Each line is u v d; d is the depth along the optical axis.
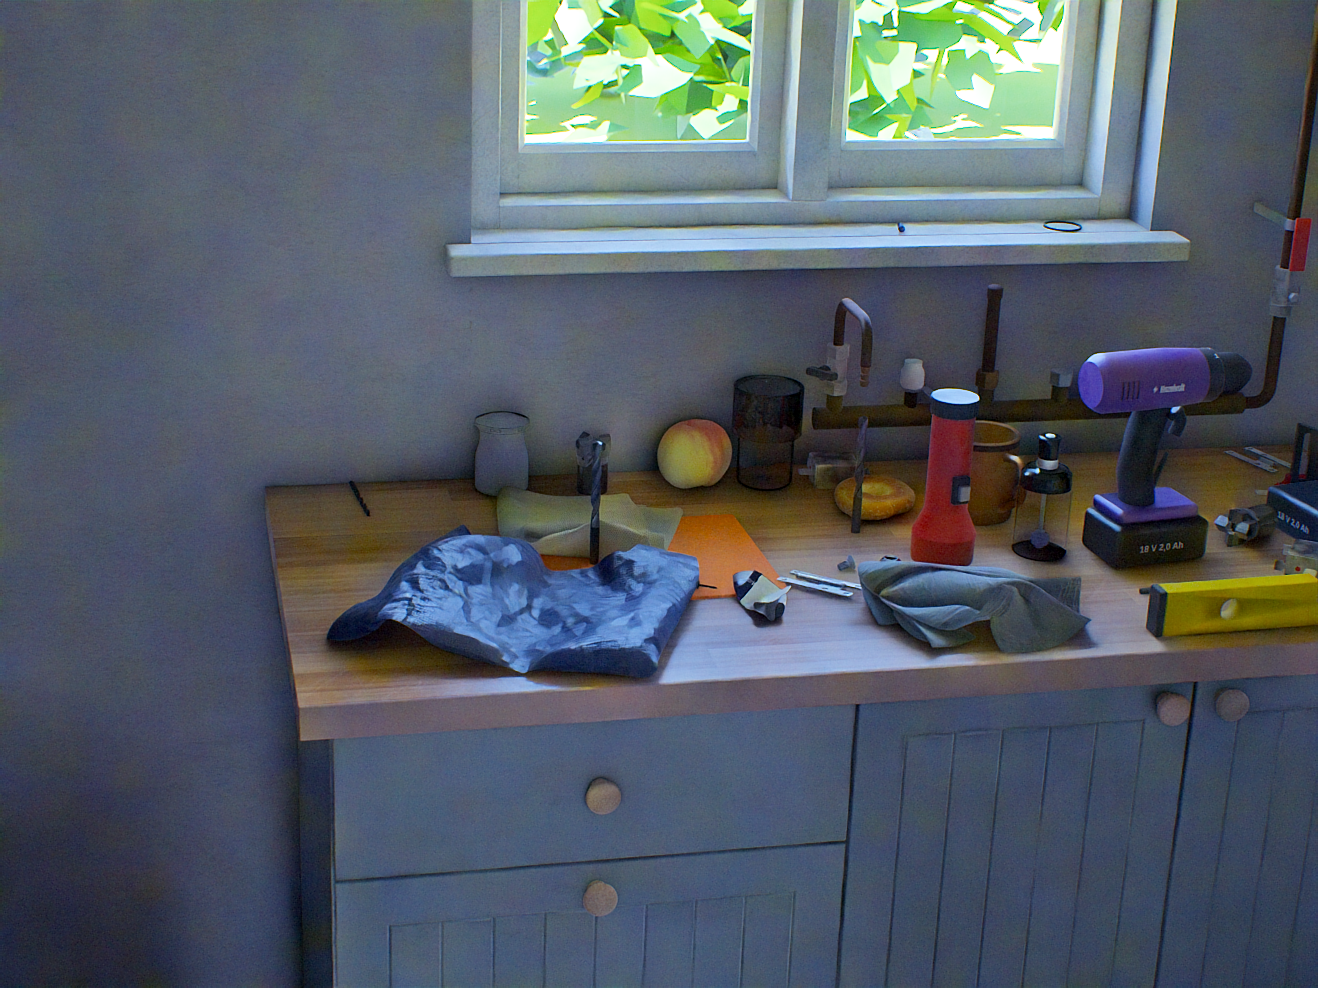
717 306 2.510
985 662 2.098
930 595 2.159
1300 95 2.575
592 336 2.490
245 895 2.644
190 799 2.584
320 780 2.181
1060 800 2.206
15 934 2.596
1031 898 2.242
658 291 2.489
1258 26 2.534
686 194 2.562
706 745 2.095
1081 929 2.268
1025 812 2.202
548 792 2.076
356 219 2.385
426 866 2.076
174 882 2.617
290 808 2.616
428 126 2.367
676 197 2.545
